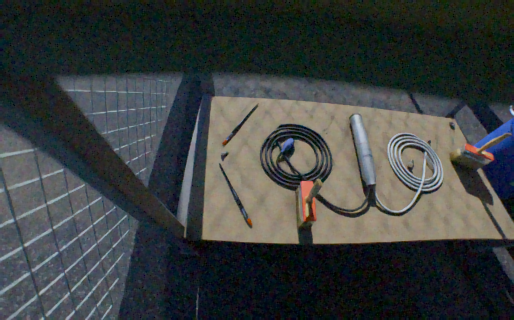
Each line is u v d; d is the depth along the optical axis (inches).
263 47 4.35
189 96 40.34
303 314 24.00
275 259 27.21
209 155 26.48
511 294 25.59
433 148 28.98
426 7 2.09
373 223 23.21
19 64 4.53
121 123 36.63
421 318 23.82
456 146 29.50
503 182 29.87
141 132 35.82
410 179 26.07
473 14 2.12
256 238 21.99
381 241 22.21
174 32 4.03
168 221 17.57
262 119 29.61
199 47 4.35
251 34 4.10
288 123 29.16
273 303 24.54
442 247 28.37
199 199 23.71
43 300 22.74
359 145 26.76
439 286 25.72
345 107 31.67
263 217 23.11
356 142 27.36
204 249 27.34
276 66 4.75
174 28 3.95
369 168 24.79
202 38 4.17
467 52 4.01
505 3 2.03
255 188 24.69
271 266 26.75
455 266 27.06
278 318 23.69
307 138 28.44
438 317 23.91
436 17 2.17
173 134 35.89
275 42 4.24
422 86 4.89
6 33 3.93
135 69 4.76
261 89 41.99
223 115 29.64
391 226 23.08
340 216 23.50
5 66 4.58
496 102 5.12
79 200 29.21
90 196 29.65
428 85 4.84
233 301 24.44
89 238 26.68
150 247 26.90
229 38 4.18
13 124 5.88
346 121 30.30
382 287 25.66
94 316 22.31
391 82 4.89
